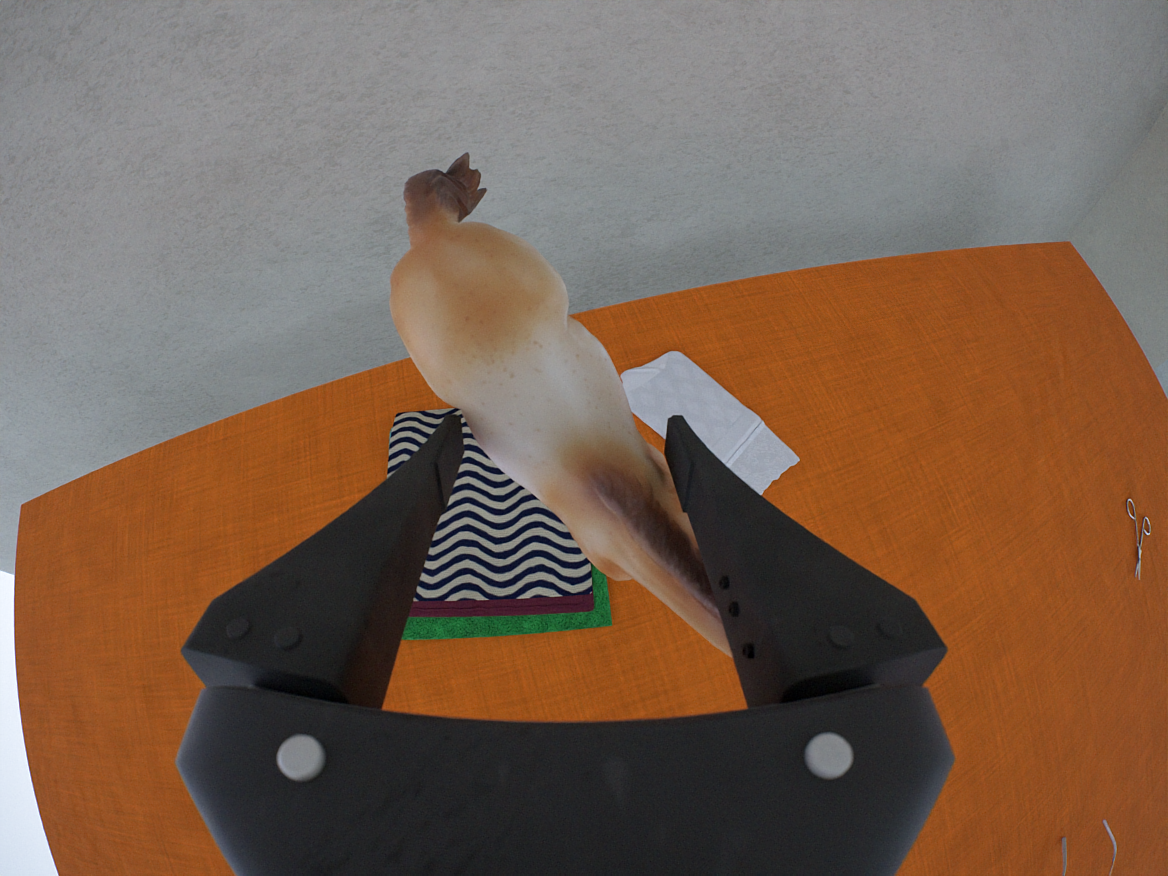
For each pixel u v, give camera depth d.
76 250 0.319
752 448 0.392
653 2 0.325
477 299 0.120
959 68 0.394
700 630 0.118
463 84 0.368
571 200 0.539
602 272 0.674
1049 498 0.363
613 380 0.143
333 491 0.380
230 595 0.066
